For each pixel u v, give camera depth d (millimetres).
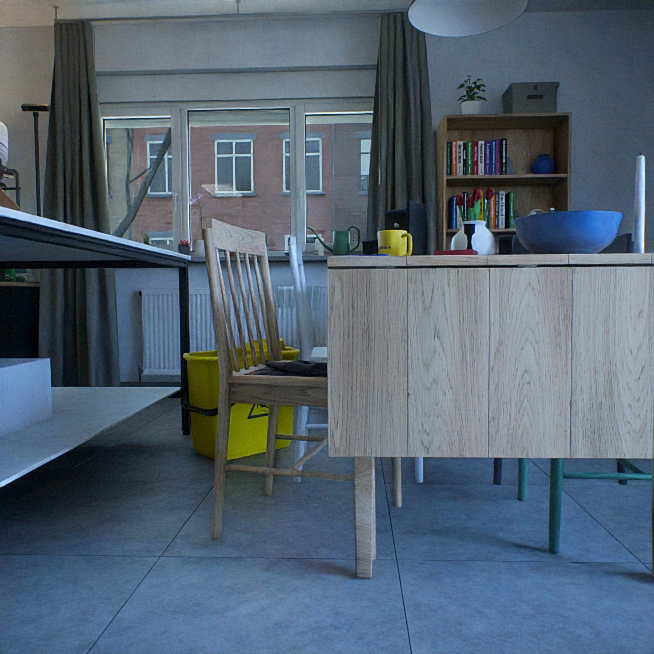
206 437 2422
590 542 1564
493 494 1951
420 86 3736
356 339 1232
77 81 3801
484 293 1215
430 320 1223
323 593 1303
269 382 1522
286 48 4033
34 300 3983
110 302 3888
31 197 4165
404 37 3774
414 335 1226
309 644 1111
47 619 1204
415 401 1233
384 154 3757
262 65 4046
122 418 2108
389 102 3729
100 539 1605
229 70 4101
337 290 1229
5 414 1850
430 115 3753
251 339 1748
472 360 1223
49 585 1348
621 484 2043
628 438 1216
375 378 1234
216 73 4133
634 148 3960
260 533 1639
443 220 3726
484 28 2042
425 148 3758
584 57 3946
